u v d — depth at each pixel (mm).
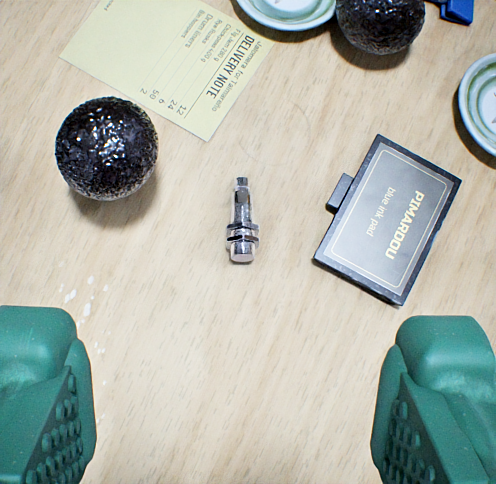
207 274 488
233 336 481
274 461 467
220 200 497
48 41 516
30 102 507
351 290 489
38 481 83
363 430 472
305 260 491
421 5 461
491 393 99
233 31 520
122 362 476
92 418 111
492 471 79
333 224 481
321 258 476
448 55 522
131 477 463
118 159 402
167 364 477
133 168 408
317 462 467
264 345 481
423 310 487
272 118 509
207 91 511
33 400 93
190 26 520
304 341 482
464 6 516
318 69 517
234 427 470
